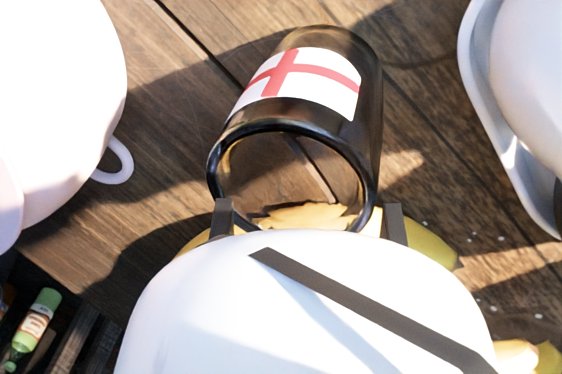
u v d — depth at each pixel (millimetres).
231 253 124
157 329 116
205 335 108
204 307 114
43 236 349
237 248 125
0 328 2432
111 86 241
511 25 171
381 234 159
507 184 250
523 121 166
